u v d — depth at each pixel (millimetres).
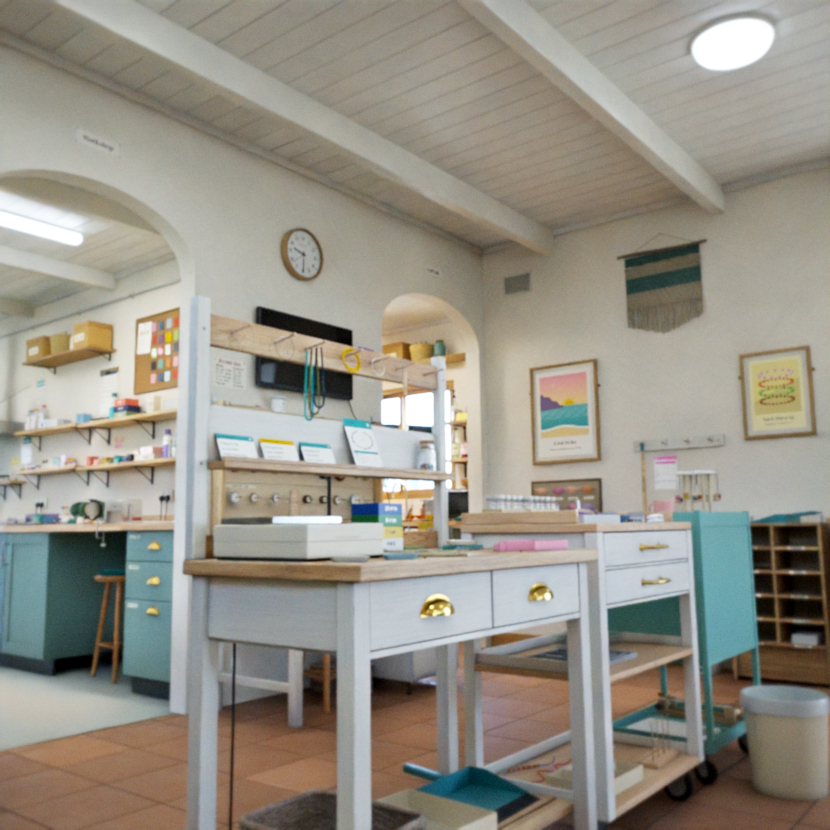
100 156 3785
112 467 5474
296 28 3468
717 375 5077
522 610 1843
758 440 4889
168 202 4058
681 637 2628
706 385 5114
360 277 5141
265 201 4568
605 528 2190
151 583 4252
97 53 3630
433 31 3501
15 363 6799
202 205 4221
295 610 1520
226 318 1827
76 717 3837
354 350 2104
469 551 2016
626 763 2372
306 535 1509
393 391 7645
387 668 4335
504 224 5366
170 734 3496
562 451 5680
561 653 2453
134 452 5370
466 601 1679
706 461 5069
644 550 2378
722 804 2538
